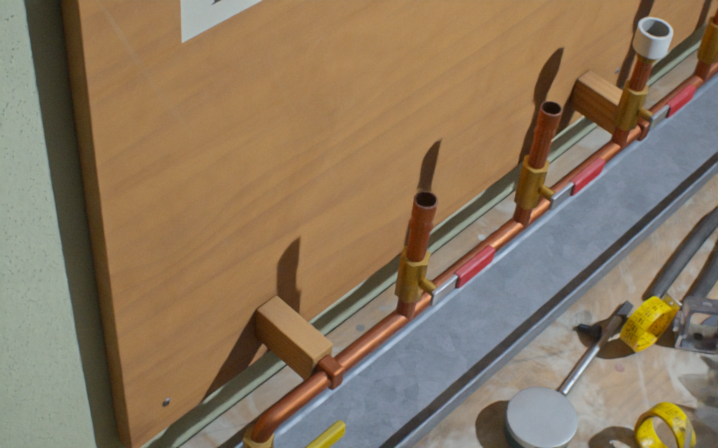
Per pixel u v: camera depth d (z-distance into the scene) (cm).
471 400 111.2
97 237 75.5
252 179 84.2
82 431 91.3
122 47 65.4
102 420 92.6
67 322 81.0
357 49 84.4
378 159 97.1
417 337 115.3
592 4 111.6
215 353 95.8
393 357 113.5
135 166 72.9
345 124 89.6
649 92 144.0
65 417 88.1
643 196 131.2
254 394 109.7
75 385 86.6
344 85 86.1
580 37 114.1
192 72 71.6
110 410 92.7
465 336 115.9
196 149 76.8
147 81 68.9
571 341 116.9
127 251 77.7
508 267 122.4
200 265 85.8
